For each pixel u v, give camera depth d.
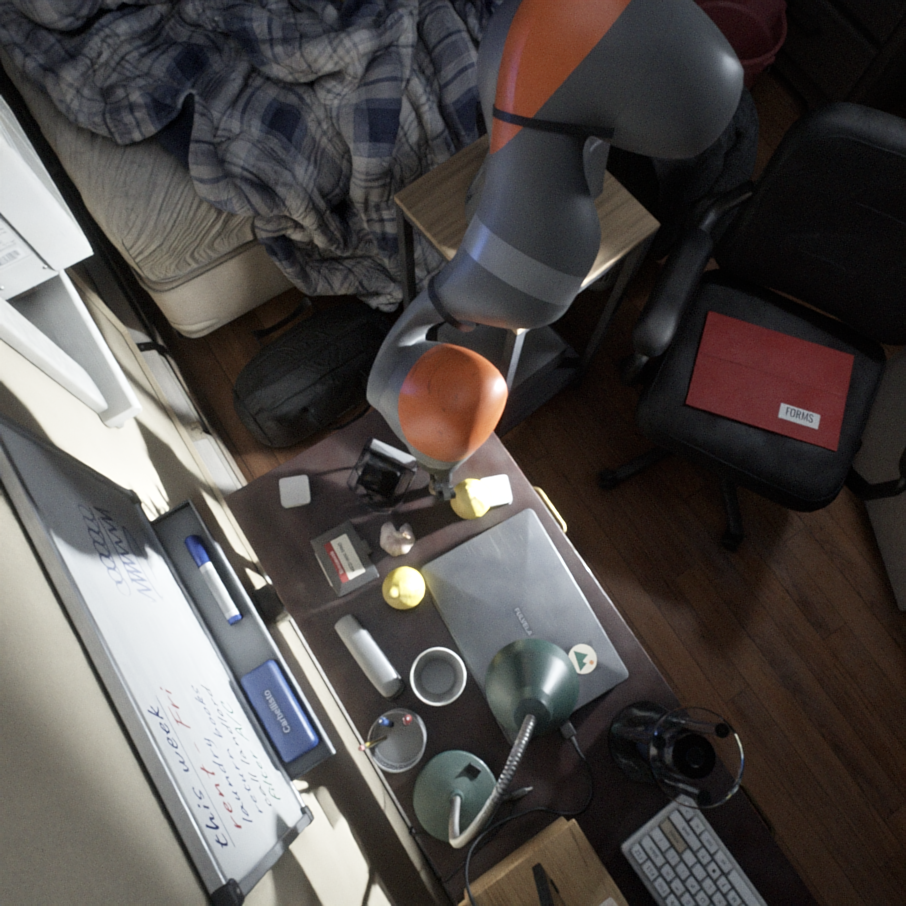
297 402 1.878
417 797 1.078
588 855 0.997
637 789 1.109
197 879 0.540
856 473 1.635
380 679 1.083
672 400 1.608
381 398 0.841
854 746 1.893
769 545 2.035
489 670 0.851
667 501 2.060
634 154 1.605
